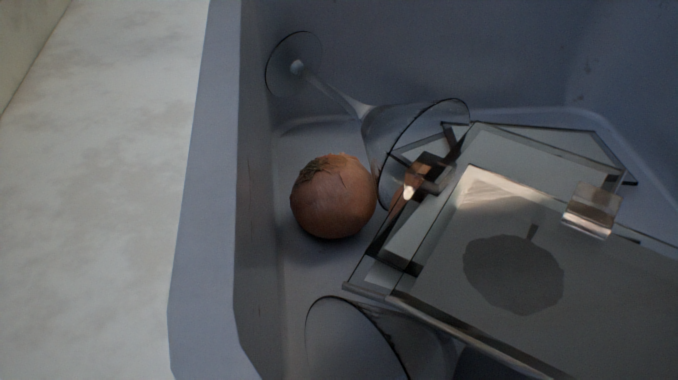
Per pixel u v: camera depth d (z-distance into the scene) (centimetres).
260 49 57.8
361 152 62.5
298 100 65.5
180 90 28.5
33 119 26.3
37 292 18.6
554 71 67.4
